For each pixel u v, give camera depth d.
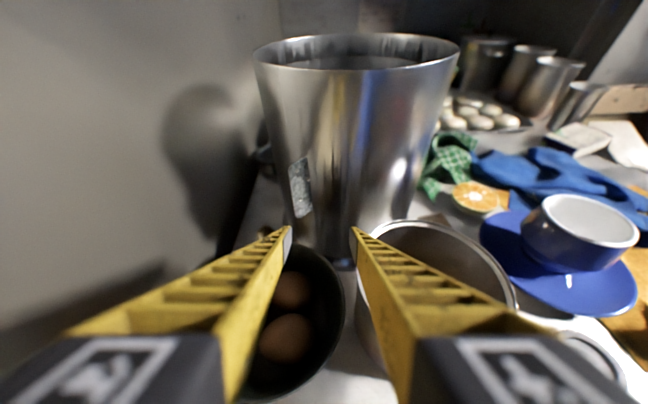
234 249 0.339
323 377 0.222
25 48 0.126
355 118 0.169
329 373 0.224
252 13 0.553
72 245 0.145
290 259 0.278
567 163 0.450
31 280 0.124
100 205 0.164
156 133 0.221
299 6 0.916
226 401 0.055
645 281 0.279
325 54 0.300
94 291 0.157
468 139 0.451
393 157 0.199
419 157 0.222
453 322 0.063
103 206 0.166
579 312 0.238
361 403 0.206
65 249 0.141
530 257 0.284
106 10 0.174
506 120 0.572
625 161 0.462
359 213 0.241
